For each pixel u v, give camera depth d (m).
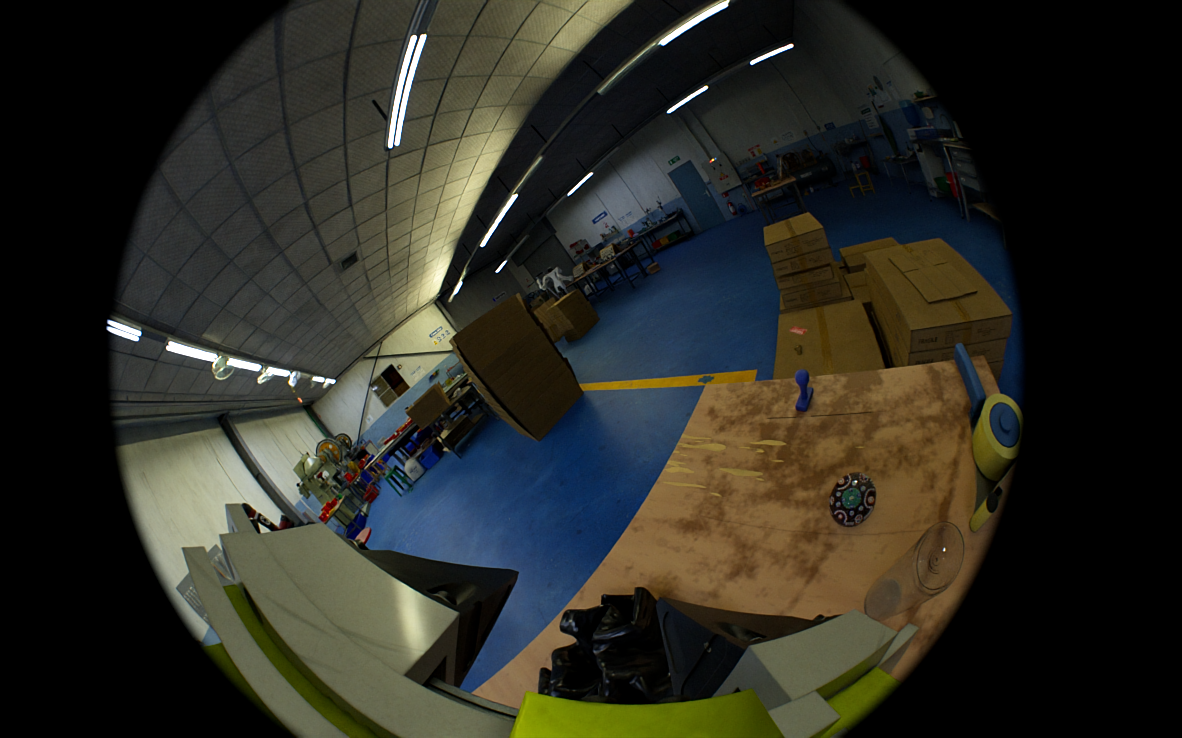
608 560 0.368
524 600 1.053
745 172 4.614
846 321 0.789
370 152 1.853
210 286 0.904
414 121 1.889
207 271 0.764
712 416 0.498
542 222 10.177
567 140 4.819
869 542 0.116
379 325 8.206
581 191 8.433
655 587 0.281
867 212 1.512
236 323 1.694
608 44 1.829
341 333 5.799
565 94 2.923
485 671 0.680
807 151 2.929
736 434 0.420
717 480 0.373
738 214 5.680
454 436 3.543
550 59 1.899
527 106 2.854
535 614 0.945
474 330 2.265
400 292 7.211
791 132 3.051
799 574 0.165
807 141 2.911
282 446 4.549
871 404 0.232
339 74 0.616
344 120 1.148
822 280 1.097
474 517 2.008
